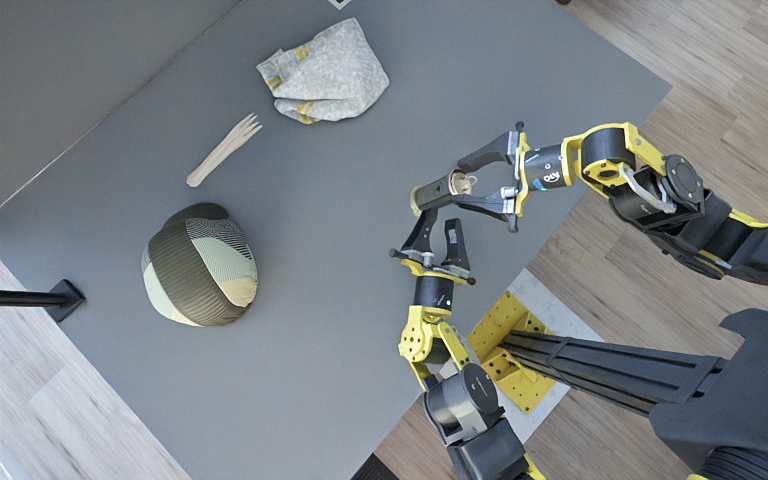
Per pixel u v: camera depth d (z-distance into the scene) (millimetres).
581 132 774
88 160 765
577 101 790
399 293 701
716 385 291
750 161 1542
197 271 571
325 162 762
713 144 1560
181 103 793
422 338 469
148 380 669
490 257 716
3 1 544
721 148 1555
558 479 1282
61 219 737
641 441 1307
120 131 779
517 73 806
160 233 595
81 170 760
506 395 900
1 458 1265
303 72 759
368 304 697
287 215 737
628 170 395
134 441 1314
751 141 1562
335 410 656
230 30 834
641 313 1406
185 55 820
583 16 1705
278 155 765
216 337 685
